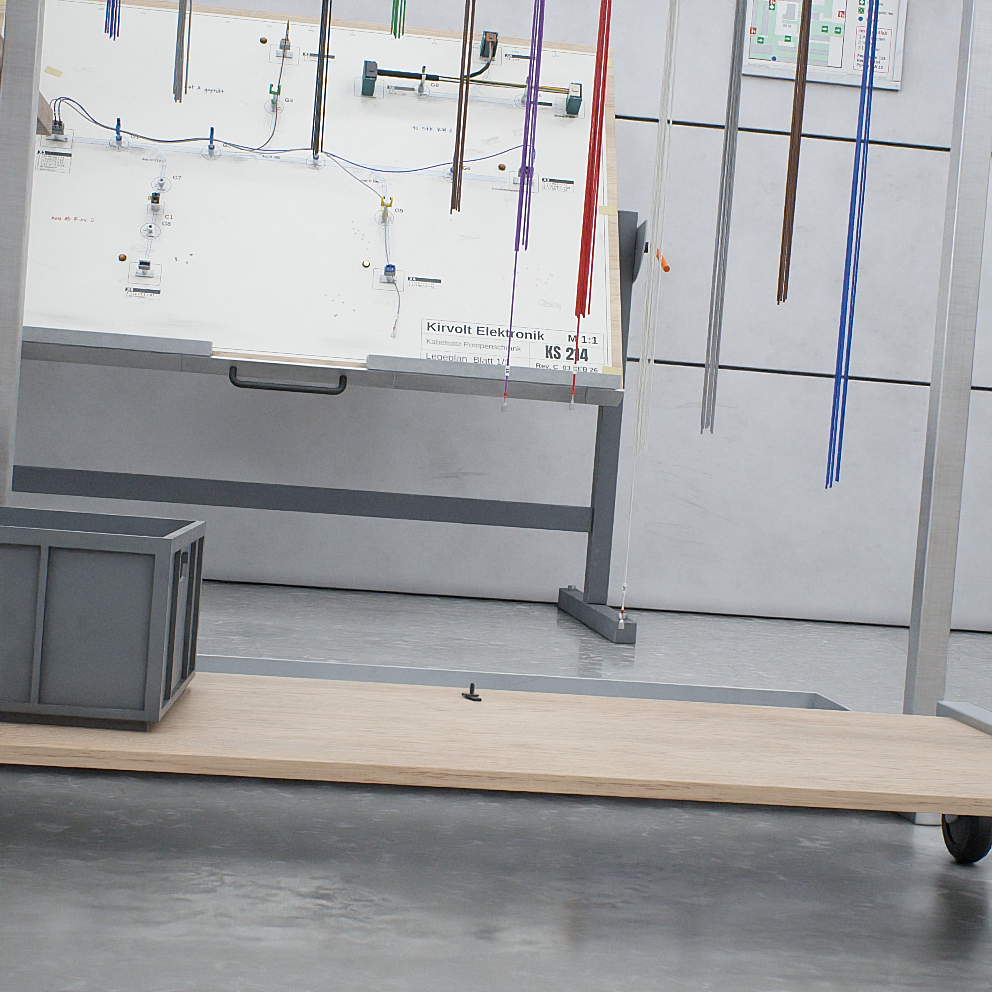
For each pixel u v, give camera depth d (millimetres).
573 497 5001
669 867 1992
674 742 1820
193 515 4881
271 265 4259
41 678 1640
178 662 1816
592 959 1616
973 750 1919
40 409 4822
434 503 4484
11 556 1634
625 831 2159
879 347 5086
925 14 5061
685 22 4983
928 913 1877
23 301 2241
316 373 4157
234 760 1565
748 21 4997
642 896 1855
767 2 5001
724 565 5059
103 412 4842
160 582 1637
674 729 1904
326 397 4910
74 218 4240
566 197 4468
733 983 1577
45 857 1825
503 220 4410
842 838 2215
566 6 4942
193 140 4321
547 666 3652
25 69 2203
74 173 4296
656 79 4980
